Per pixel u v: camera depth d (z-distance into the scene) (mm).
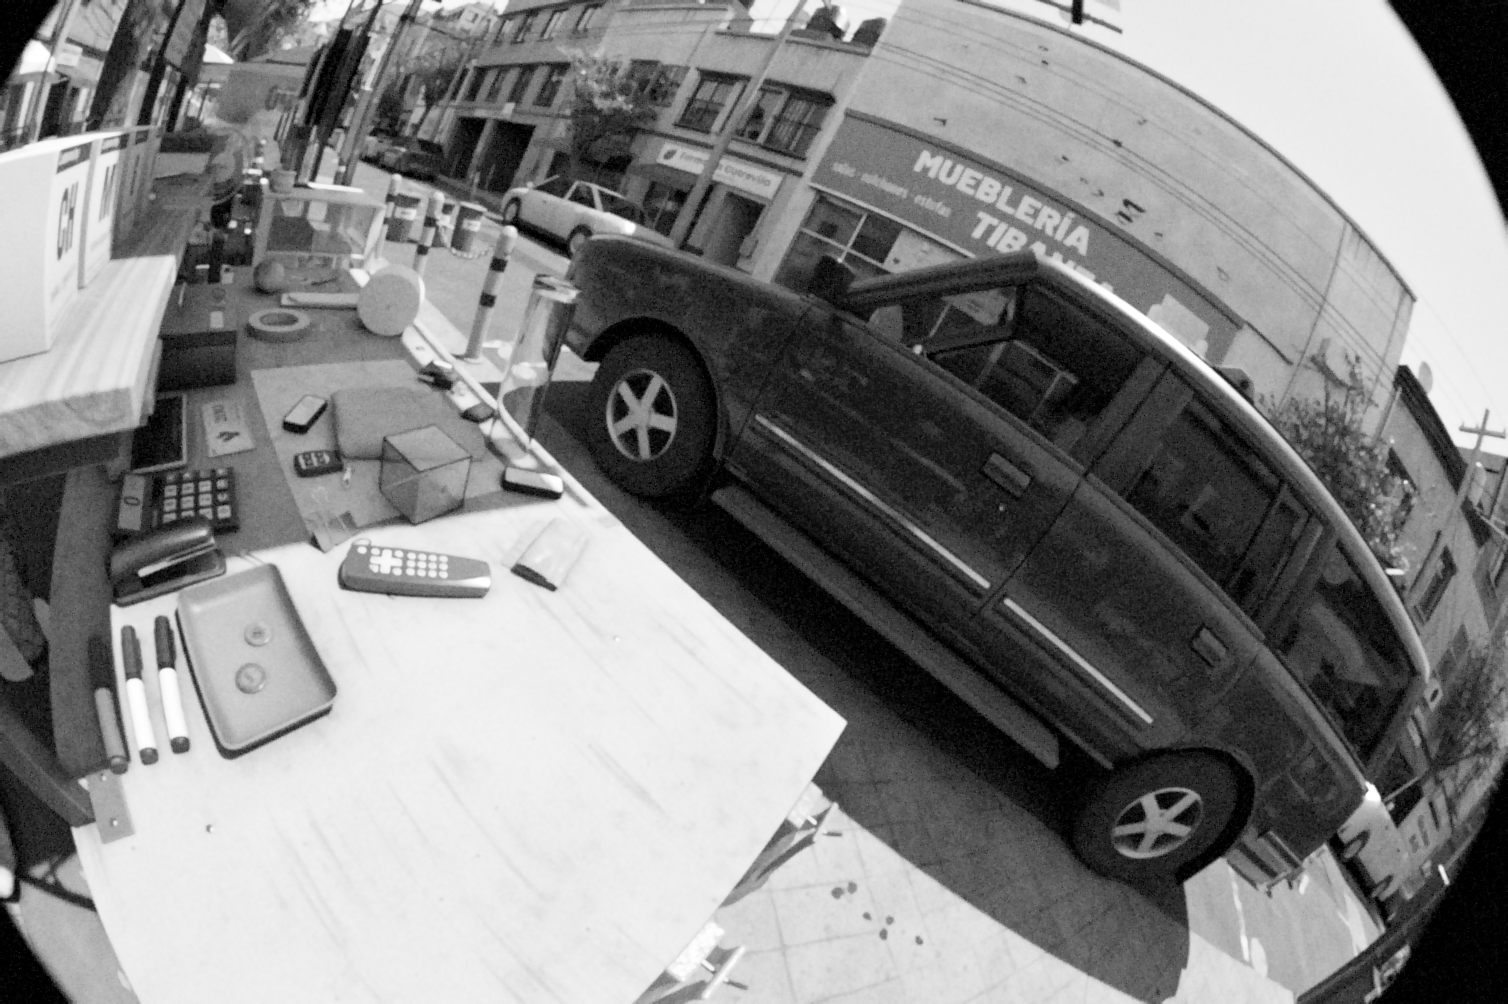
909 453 1463
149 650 192
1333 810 546
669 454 2016
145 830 103
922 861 1148
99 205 64
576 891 261
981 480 1356
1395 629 521
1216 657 959
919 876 1096
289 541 364
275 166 3533
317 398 532
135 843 90
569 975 204
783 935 841
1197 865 973
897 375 1455
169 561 235
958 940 912
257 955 103
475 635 409
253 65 2326
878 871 1080
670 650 513
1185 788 1036
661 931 257
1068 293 1217
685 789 375
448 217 4580
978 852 1231
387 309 776
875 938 884
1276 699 822
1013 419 1306
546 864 269
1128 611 1140
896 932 911
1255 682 879
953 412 1381
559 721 379
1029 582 1312
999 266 1313
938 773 1511
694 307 1793
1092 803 1256
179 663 208
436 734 311
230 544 316
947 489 1416
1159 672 1085
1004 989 763
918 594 1546
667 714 438
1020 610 1326
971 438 1360
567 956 216
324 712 269
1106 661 1191
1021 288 1502
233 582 281
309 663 286
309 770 228
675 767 391
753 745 448
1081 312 1237
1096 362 1753
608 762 367
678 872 305
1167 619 1070
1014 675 1398
